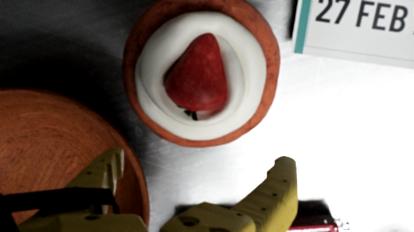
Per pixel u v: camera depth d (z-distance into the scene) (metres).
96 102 0.384
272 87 0.332
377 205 0.393
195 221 0.200
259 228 0.217
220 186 0.393
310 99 0.381
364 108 0.382
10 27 0.376
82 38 0.377
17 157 0.384
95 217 0.204
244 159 0.389
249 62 0.314
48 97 0.345
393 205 0.393
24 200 0.223
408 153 0.387
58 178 0.386
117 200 0.376
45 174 0.385
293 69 0.378
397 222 0.395
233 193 0.394
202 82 0.303
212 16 0.311
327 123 0.384
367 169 0.389
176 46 0.309
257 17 0.325
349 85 0.379
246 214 0.224
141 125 0.386
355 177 0.390
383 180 0.390
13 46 0.379
